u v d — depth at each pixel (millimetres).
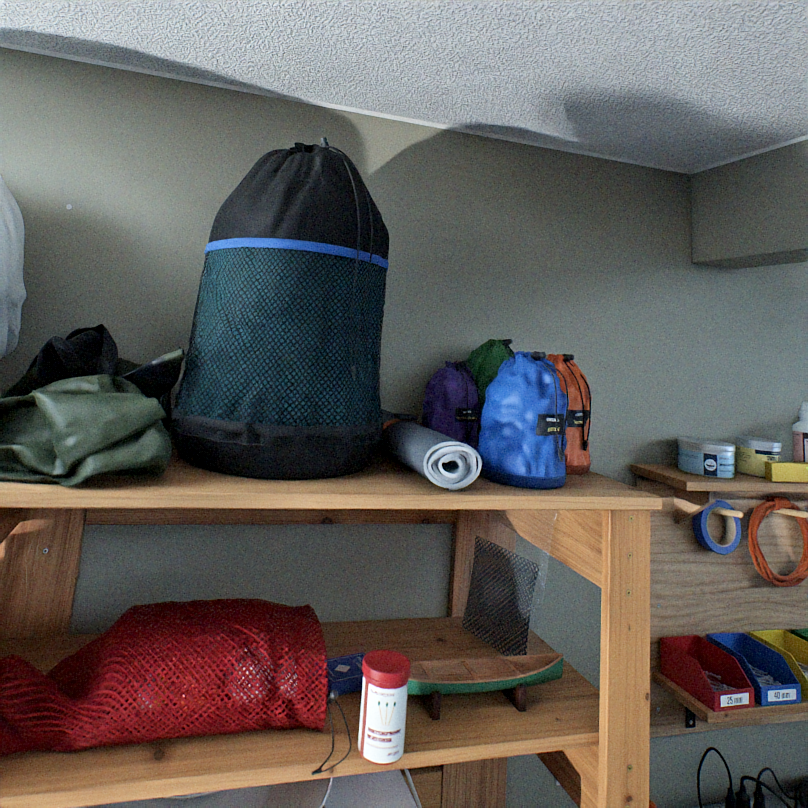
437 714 874
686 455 1338
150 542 1099
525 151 1437
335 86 1216
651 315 1474
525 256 1398
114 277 1143
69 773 714
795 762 1415
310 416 841
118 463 724
